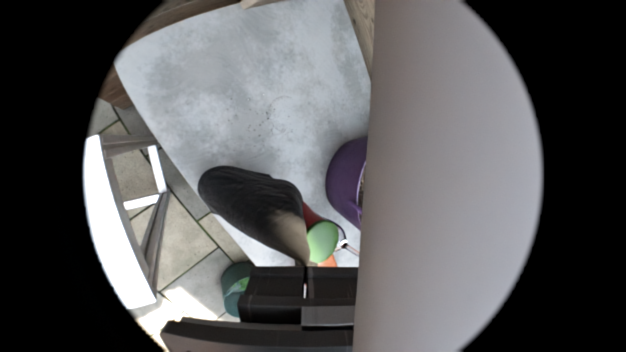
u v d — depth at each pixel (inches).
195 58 11.72
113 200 10.52
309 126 17.25
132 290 11.51
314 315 2.65
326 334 2.37
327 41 16.86
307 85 16.51
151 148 33.20
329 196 18.90
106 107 31.18
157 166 34.19
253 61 13.78
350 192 15.25
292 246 7.12
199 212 44.53
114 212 10.61
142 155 36.55
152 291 12.53
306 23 15.48
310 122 17.25
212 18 11.73
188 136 12.33
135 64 9.88
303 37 15.56
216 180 10.61
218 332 2.30
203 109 12.56
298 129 16.70
